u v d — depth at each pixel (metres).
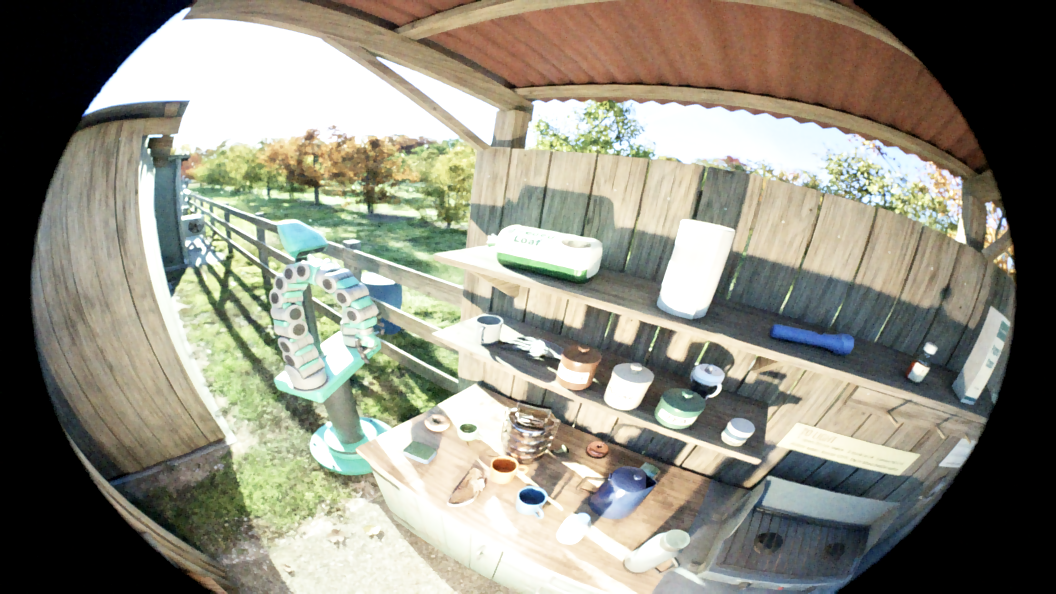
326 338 3.008
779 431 0.820
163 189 3.675
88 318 0.766
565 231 1.045
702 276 0.623
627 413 0.780
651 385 0.909
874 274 0.588
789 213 0.680
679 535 0.549
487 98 0.966
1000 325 0.207
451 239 7.679
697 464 1.010
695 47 0.552
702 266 0.617
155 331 1.129
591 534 0.754
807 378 0.748
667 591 0.517
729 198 0.754
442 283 1.858
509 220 1.147
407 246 6.768
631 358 1.049
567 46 0.688
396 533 1.265
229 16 0.282
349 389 1.603
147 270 1.036
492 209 1.171
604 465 1.049
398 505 1.103
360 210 12.187
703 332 0.620
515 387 1.385
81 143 0.412
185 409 1.314
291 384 1.246
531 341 1.101
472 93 0.923
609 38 0.607
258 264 4.000
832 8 0.165
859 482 0.649
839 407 0.697
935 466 0.421
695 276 0.631
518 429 0.951
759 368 0.736
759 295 0.781
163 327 1.168
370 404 2.260
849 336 0.523
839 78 0.417
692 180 0.791
